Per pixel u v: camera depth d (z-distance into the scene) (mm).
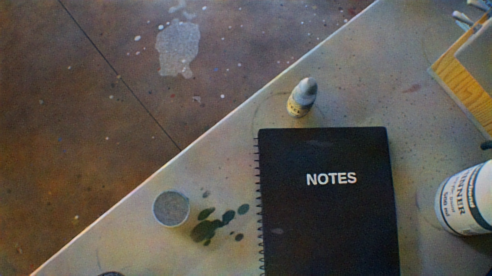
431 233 468
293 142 473
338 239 448
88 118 1398
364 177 468
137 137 1393
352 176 468
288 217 451
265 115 492
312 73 511
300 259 439
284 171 464
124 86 1438
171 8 1534
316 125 493
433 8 555
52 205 1309
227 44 1509
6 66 1427
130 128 1400
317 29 1553
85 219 1307
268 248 440
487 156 500
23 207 1298
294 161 468
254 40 1521
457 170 492
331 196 460
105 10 1515
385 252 447
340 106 502
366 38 531
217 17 1536
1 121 1370
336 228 451
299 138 475
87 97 1418
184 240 447
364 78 515
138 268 435
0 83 1408
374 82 514
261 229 457
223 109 1441
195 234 450
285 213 452
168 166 468
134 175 1359
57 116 1392
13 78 1417
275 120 491
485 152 501
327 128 481
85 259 433
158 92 1441
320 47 521
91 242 438
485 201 374
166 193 439
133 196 456
